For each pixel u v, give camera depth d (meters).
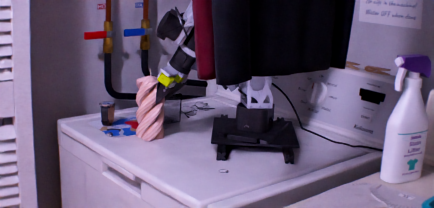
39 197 1.661
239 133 1.361
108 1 1.627
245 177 1.186
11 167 1.404
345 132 1.486
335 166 1.269
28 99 1.381
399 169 1.165
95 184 1.403
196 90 1.961
